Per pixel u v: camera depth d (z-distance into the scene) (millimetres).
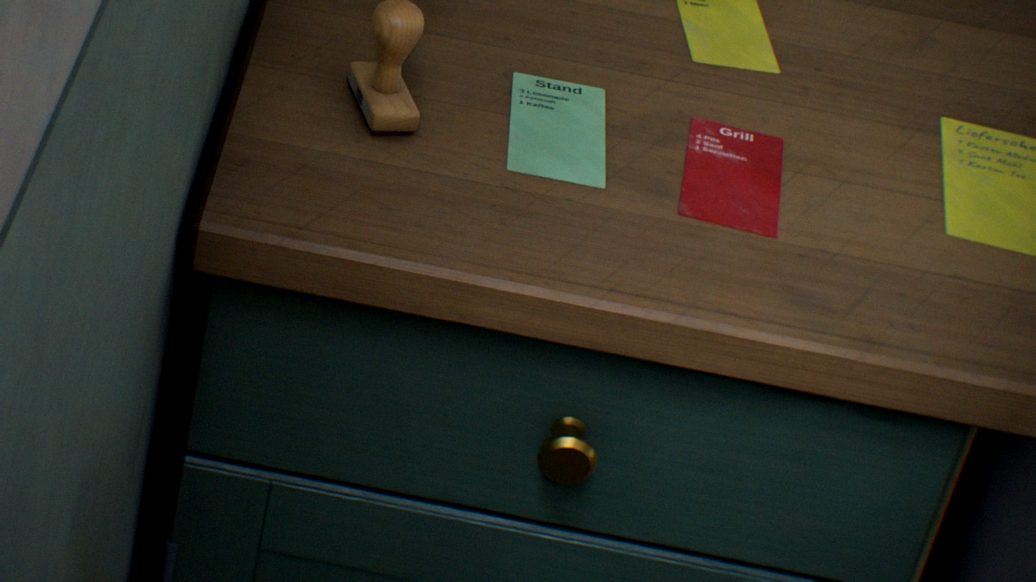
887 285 1350
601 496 1386
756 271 1339
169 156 1146
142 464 1383
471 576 1424
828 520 1377
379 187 1349
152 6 927
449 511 1406
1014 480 1591
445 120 1426
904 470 1352
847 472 1357
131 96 916
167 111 1086
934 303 1342
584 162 1409
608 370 1338
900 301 1338
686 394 1341
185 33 1099
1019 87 1591
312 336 1348
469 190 1362
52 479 905
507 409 1360
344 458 1391
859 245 1382
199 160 1355
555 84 1485
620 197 1383
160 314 1291
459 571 1423
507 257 1309
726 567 1405
